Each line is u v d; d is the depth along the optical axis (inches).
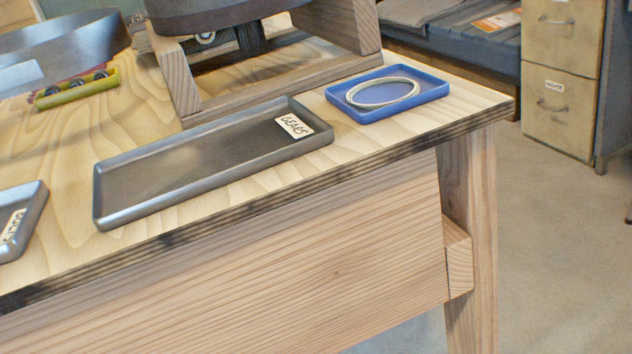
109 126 26.61
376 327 23.12
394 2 117.99
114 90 33.23
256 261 18.96
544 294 53.91
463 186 21.88
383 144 17.67
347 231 19.95
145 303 17.98
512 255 60.24
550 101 74.23
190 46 37.36
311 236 19.40
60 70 20.99
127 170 20.53
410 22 104.87
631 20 59.03
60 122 29.47
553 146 78.36
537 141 81.61
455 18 99.60
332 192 18.84
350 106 21.16
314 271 20.24
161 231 15.86
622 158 72.41
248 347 20.75
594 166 71.95
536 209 66.77
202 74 31.65
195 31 23.10
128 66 38.91
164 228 15.98
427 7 109.37
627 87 63.84
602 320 49.34
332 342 22.48
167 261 17.56
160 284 17.86
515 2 97.40
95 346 18.01
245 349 20.74
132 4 144.83
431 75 21.04
